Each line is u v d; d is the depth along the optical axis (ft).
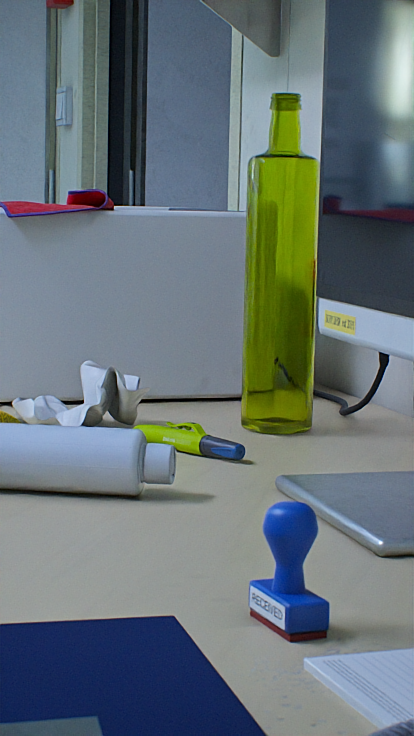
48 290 4.986
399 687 2.191
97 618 2.561
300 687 2.229
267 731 2.044
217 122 10.054
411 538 3.051
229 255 5.160
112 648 2.365
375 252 3.704
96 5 9.863
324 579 2.855
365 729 2.061
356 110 3.823
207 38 9.960
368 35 3.736
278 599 2.480
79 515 3.362
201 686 2.194
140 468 3.532
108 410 4.614
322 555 3.044
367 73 3.745
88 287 5.025
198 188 10.073
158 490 3.661
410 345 3.516
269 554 3.042
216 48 9.987
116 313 5.066
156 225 5.069
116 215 5.023
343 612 2.633
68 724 1.840
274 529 2.480
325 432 4.608
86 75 9.918
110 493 3.560
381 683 2.207
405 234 3.516
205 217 5.117
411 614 2.631
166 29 9.870
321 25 5.747
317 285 4.134
